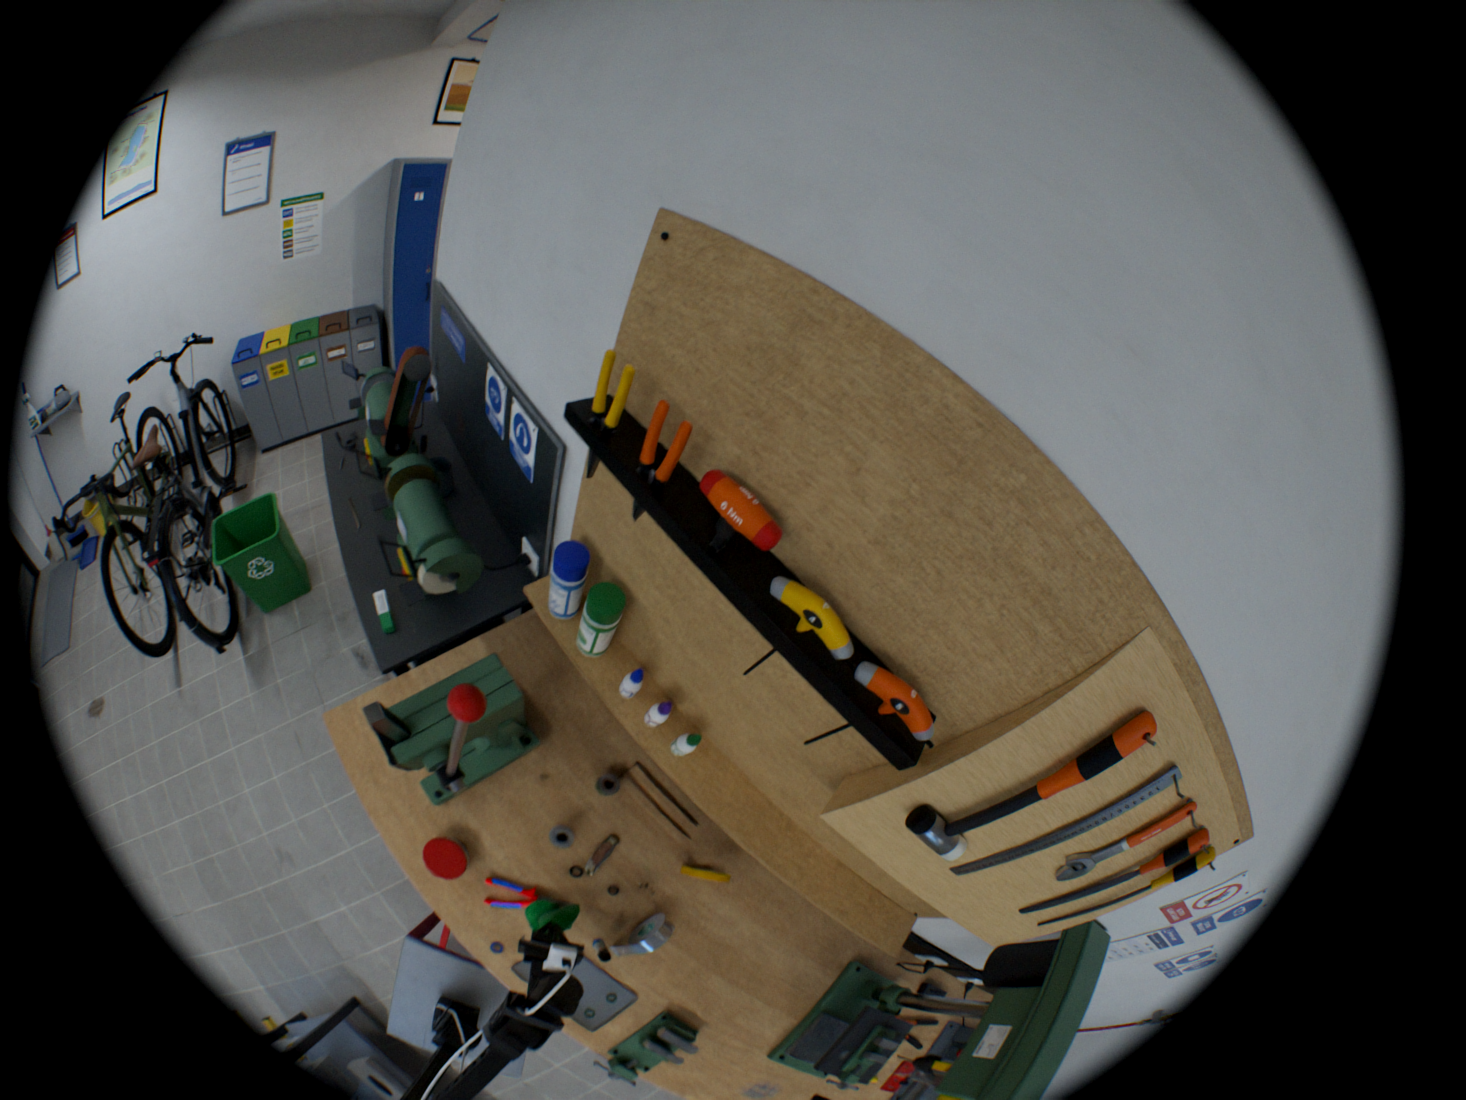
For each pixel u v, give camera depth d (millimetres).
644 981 401
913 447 295
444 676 753
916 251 251
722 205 345
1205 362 114
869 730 323
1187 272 101
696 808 760
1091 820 189
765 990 422
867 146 232
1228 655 117
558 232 533
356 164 1125
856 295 300
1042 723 242
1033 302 205
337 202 1212
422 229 1528
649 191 395
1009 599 269
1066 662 238
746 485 427
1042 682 257
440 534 765
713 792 611
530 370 721
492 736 583
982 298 232
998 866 262
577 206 485
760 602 377
